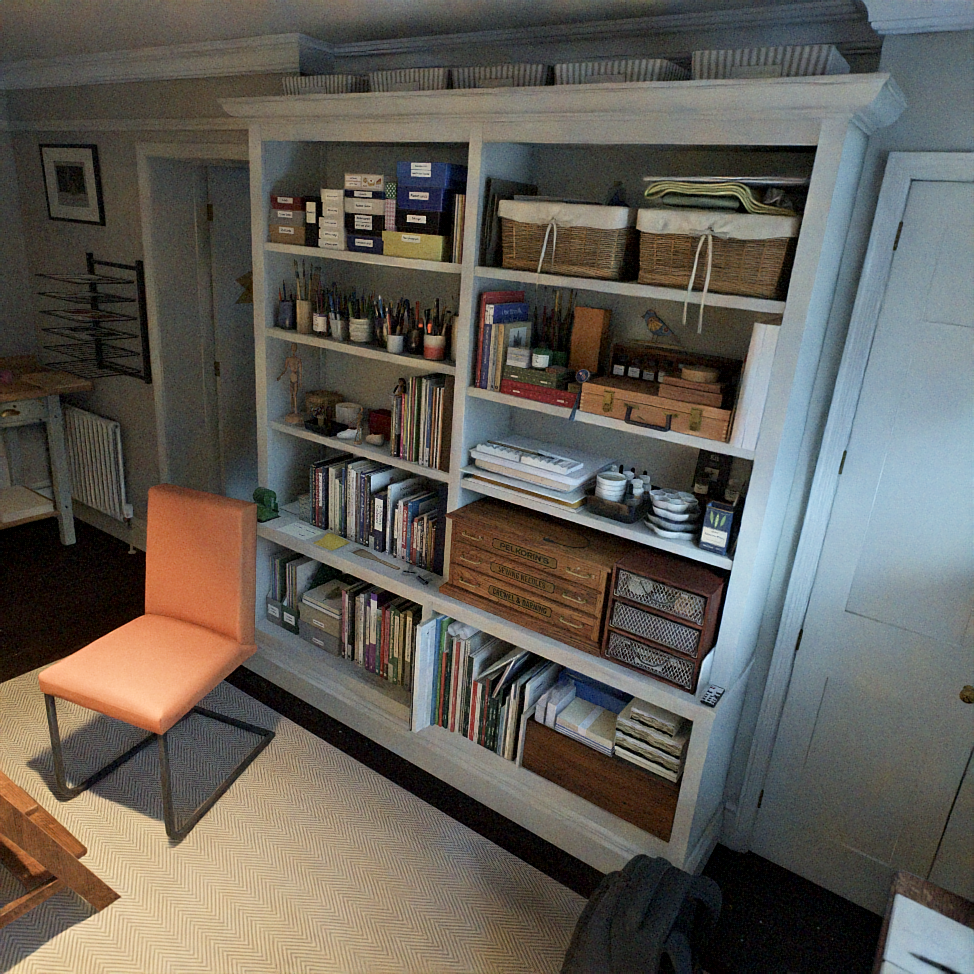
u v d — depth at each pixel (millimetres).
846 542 1972
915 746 2003
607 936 1587
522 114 1935
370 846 2265
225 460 3974
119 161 3401
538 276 2030
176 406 3697
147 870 2125
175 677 2152
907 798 2047
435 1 2032
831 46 1566
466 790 2505
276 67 2694
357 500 2678
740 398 1793
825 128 1565
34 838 1775
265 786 2467
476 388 2246
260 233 2619
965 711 1901
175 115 3108
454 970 1910
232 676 3029
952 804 2006
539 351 2116
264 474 2921
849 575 1987
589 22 2113
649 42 2087
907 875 1404
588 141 1869
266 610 3083
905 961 1222
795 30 1877
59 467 3911
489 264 2150
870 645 1998
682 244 1820
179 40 2783
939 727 1946
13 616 3341
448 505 2410
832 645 2056
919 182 1700
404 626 2646
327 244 2478
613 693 2320
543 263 2042
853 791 2130
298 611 2974
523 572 2227
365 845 2267
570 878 2208
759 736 2223
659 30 2032
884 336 1811
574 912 2099
